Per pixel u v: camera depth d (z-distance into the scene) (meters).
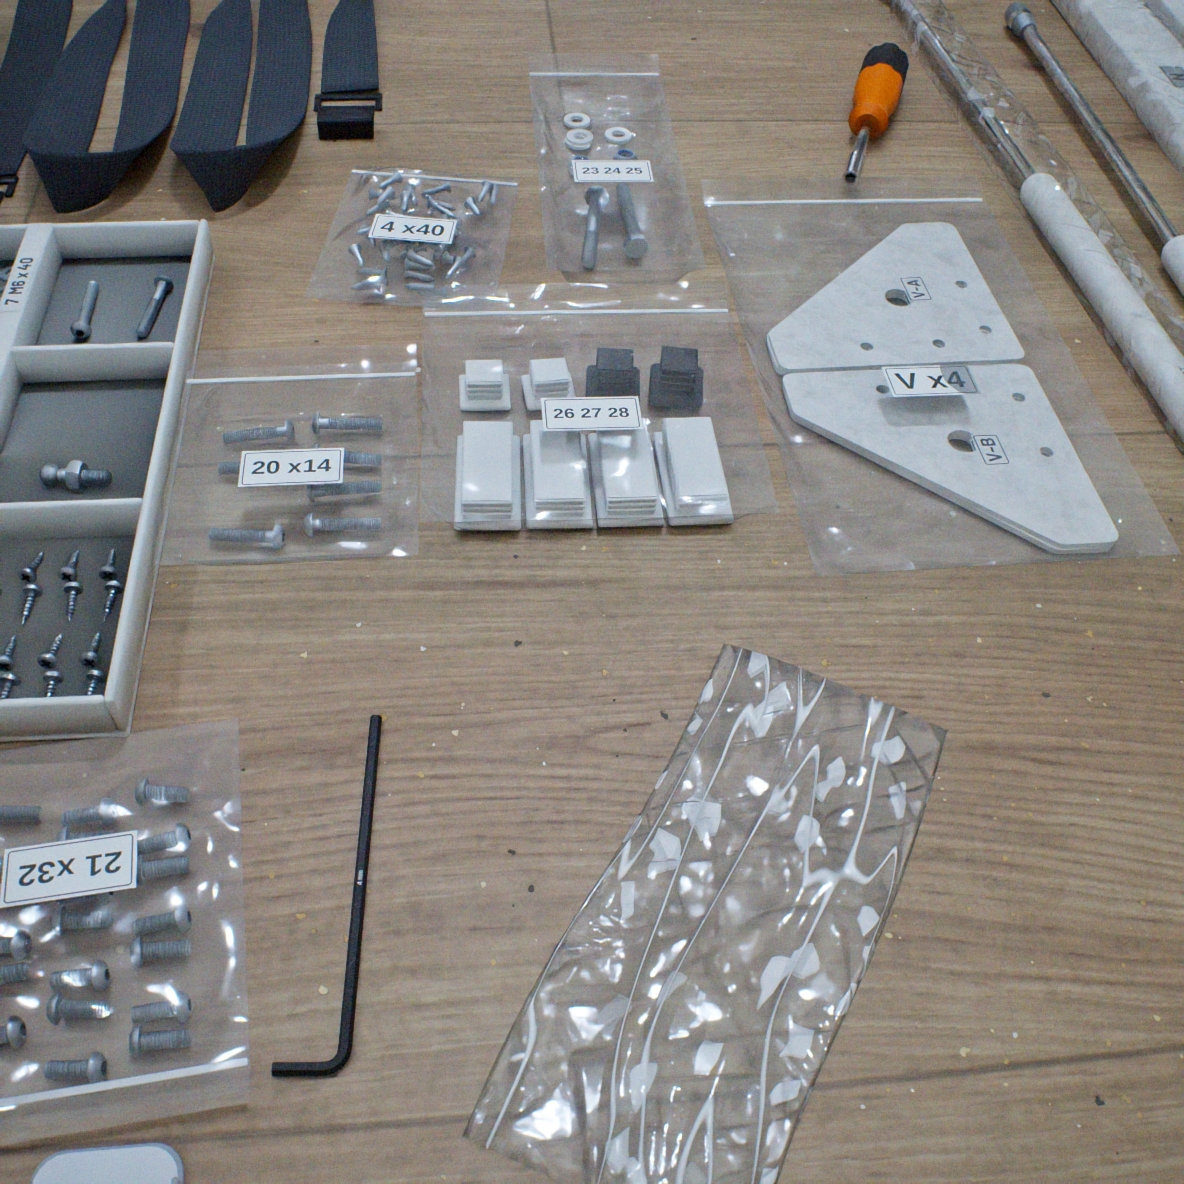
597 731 0.485
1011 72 0.855
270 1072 0.394
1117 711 0.504
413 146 0.751
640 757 0.478
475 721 0.485
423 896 0.436
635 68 0.829
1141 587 0.548
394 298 0.654
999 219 0.733
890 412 0.602
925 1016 0.417
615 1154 0.379
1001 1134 0.393
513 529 0.545
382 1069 0.397
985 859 0.457
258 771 0.466
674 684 0.501
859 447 0.587
